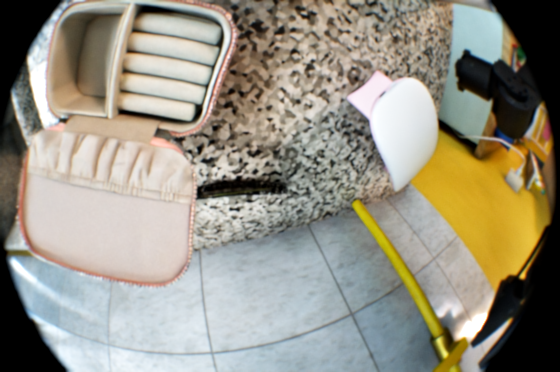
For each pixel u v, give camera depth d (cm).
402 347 10.4
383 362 9.8
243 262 20.3
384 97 10.3
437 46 11.3
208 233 19.7
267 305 16.3
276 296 17.1
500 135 28.9
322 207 22.7
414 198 26.7
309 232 23.4
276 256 20.9
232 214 18.8
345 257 20.2
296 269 19.5
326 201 22.1
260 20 8.5
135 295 15.5
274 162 16.1
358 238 22.0
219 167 14.8
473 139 38.9
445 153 40.6
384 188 24.9
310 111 13.9
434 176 32.3
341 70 12.1
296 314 15.5
